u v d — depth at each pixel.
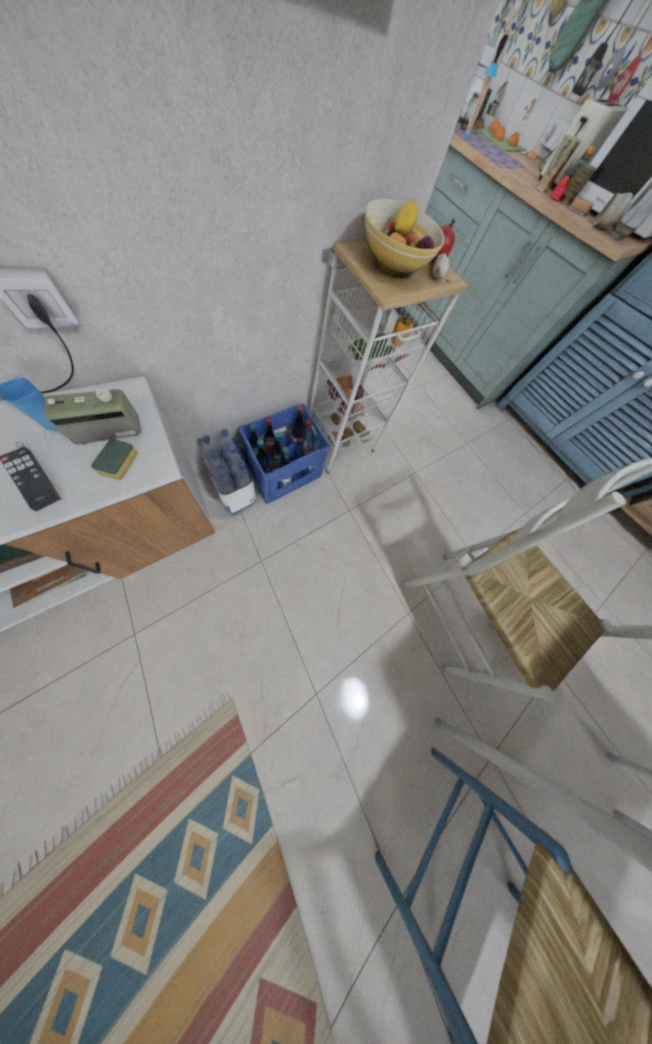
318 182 0.678
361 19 0.548
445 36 0.635
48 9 0.406
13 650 0.900
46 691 0.872
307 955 0.759
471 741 0.855
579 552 1.563
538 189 1.383
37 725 0.838
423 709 1.056
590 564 1.540
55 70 0.431
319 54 0.544
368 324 1.153
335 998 0.747
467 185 1.572
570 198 1.342
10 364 0.634
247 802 0.847
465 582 1.334
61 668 0.900
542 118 1.628
